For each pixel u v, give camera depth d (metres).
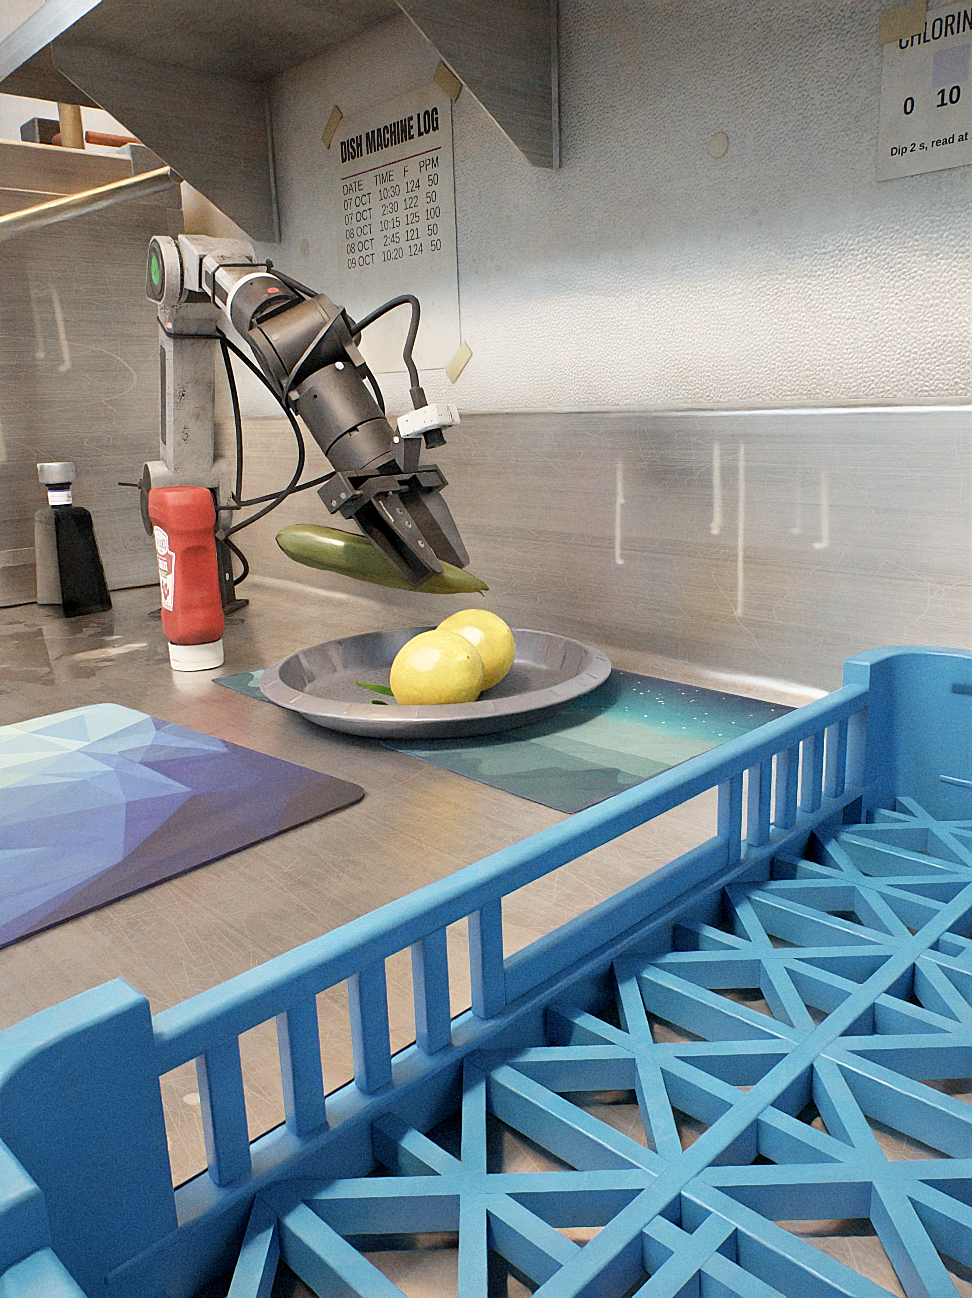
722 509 0.806
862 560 0.726
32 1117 0.219
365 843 0.553
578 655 0.841
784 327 0.791
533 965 0.347
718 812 0.434
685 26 0.807
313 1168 0.297
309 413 0.794
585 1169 0.304
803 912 0.424
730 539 0.806
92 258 1.277
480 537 1.028
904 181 0.704
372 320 0.840
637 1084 0.332
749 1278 0.250
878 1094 0.321
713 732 0.711
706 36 0.795
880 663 0.511
